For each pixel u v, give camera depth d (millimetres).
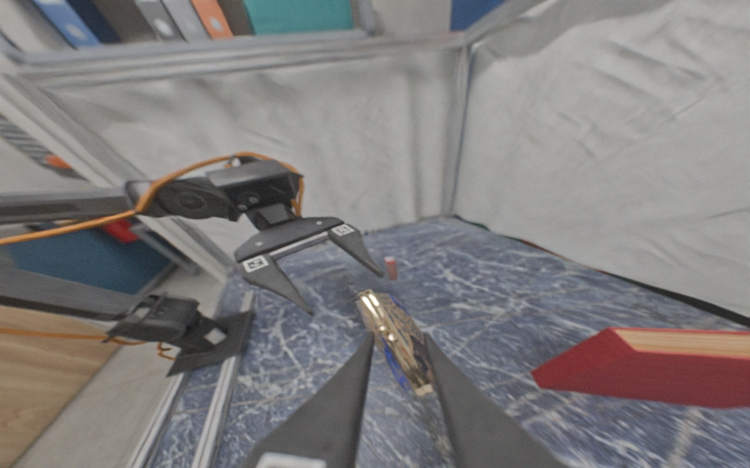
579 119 389
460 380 81
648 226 358
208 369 379
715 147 272
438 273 527
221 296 587
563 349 314
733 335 152
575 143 411
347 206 742
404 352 104
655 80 295
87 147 405
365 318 134
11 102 621
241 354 395
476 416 65
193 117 460
